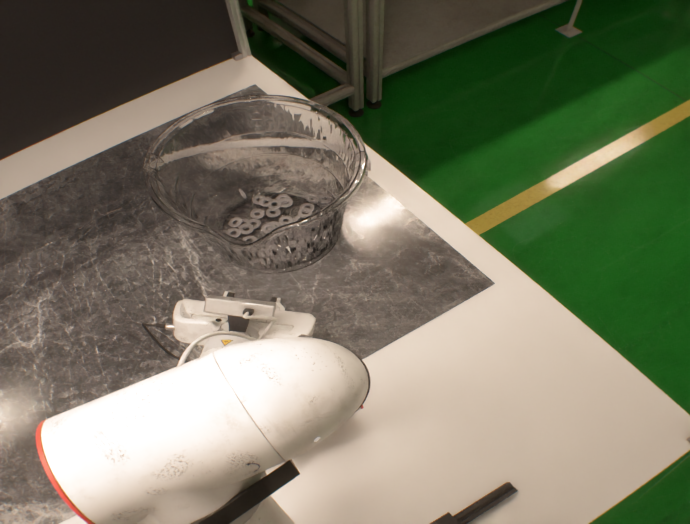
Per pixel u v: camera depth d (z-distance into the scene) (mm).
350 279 1074
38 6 999
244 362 438
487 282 1059
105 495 399
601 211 2018
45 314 1068
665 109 2237
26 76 1116
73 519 892
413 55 2127
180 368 455
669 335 1788
